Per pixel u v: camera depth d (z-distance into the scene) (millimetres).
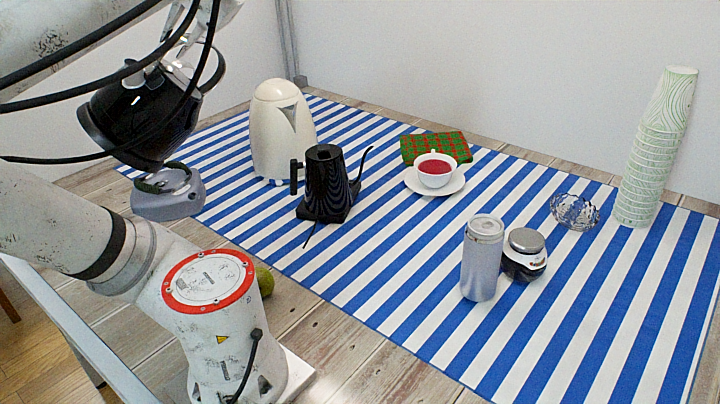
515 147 1324
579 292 866
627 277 893
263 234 1044
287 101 1114
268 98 1106
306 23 1633
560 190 1139
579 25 1082
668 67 874
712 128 1009
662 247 958
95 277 594
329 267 948
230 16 709
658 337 778
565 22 1098
